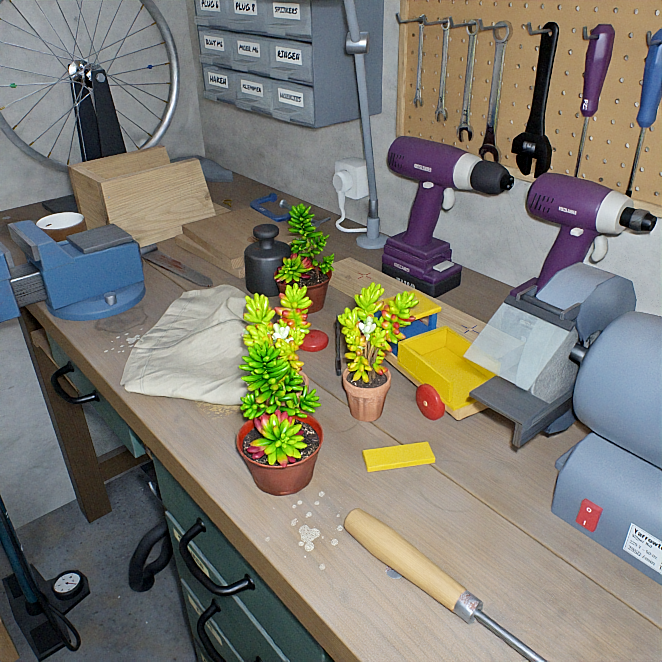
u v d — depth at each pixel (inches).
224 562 30.43
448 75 38.89
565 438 28.05
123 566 64.89
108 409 38.27
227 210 51.44
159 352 34.31
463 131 38.29
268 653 30.07
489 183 33.50
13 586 62.43
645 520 21.29
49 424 67.06
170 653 56.75
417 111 40.55
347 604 21.18
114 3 55.07
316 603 21.24
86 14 53.97
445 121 39.08
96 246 37.66
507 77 34.70
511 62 34.19
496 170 33.33
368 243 46.08
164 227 47.84
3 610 60.83
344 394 31.15
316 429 26.17
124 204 44.95
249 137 58.72
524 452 27.34
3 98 52.40
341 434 28.58
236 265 42.08
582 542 23.18
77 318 37.81
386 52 42.12
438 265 39.06
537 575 22.00
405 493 25.42
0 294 34.96
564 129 33.18
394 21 40.67
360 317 28.26
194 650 56.94
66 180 58.31
